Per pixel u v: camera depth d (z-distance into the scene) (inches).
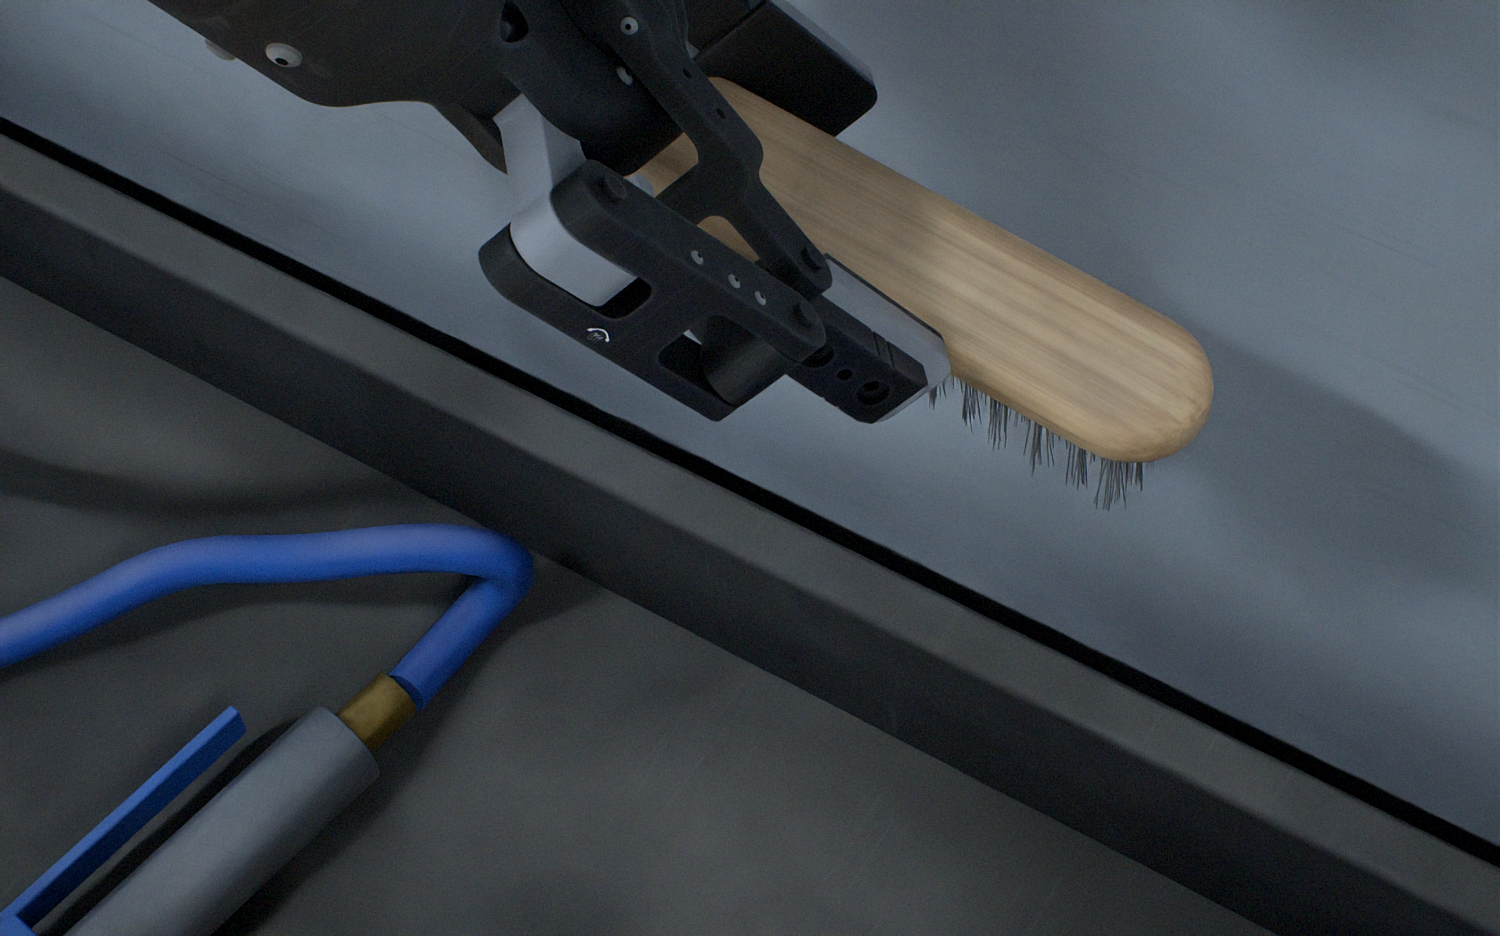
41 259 32.66
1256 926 27.78
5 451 32.37
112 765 29.75
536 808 29.10
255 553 29.29
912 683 27.98
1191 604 27.41
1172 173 22.38
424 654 29.61
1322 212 21.68
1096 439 19.18
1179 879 27.92
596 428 29.10
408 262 31.51
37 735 30.03
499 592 29.74
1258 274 22.75
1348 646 26.34
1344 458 24.04
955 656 27.16
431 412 29.63
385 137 29.53
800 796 28.98
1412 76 19.96
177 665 30.45
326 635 30.56
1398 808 28.16
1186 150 22.05
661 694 29.83
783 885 28.39
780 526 28.20
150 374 32.91
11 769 29.80
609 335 17.13
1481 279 21.22
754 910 28.24
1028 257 19.84
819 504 30.30
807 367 18.76
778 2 20.67
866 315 18.86
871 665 28.20
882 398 19.18
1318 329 22.85
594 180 16.38
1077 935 27.84
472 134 17.17
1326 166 21.24
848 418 28.47
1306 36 20.27
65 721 30.12
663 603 30.00
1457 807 27.48
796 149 20.50
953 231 20.00
